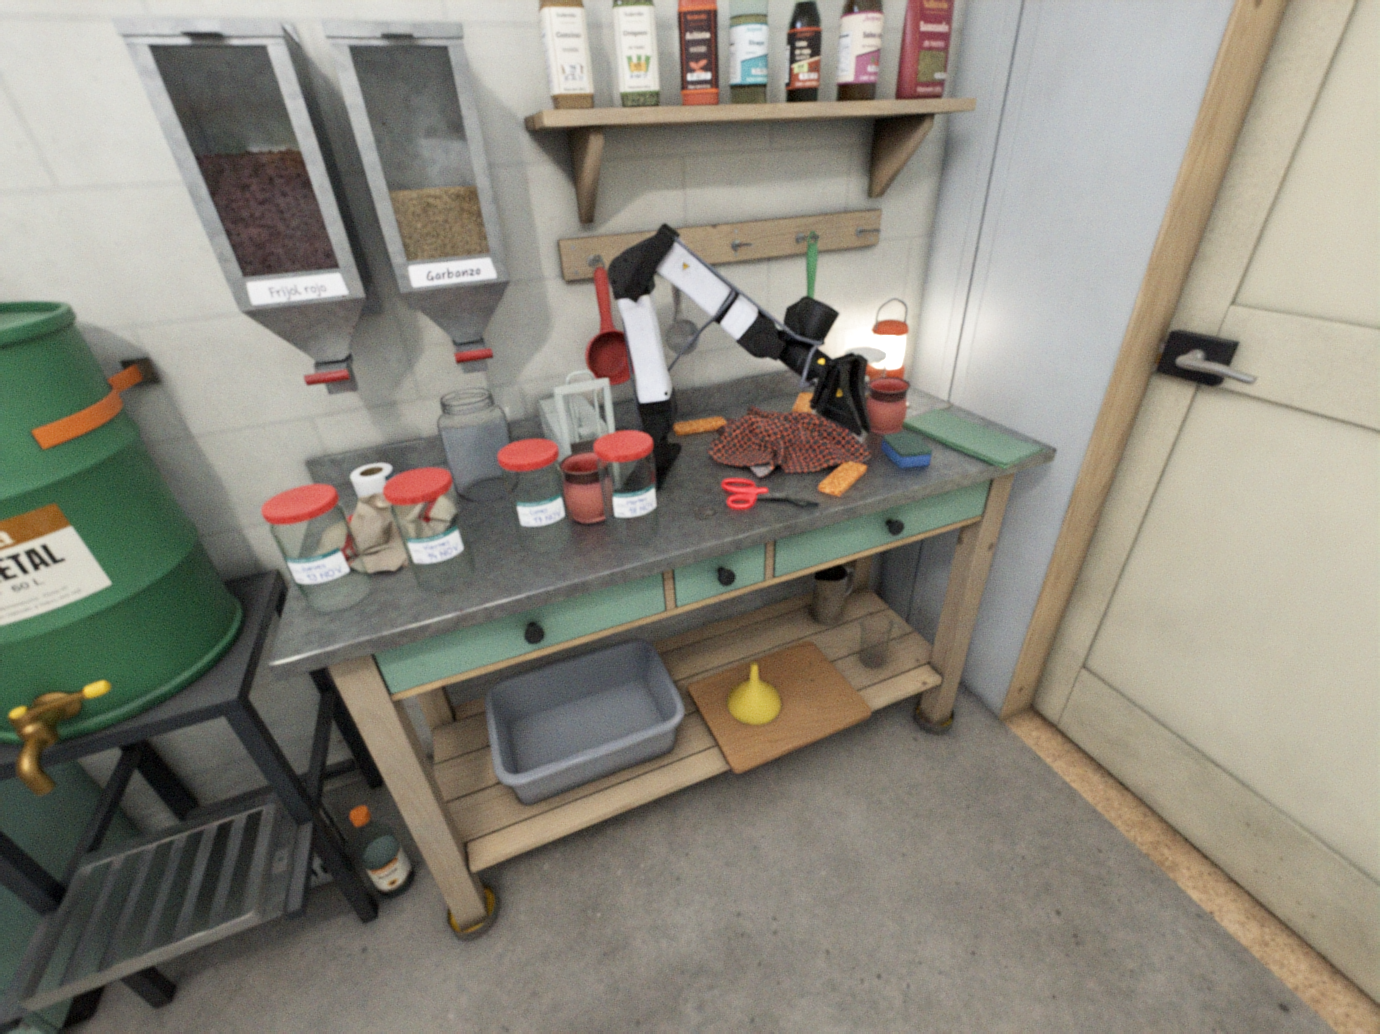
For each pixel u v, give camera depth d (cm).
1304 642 107.5
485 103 103.0
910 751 160.1
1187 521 120.9
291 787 106.0
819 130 126.8
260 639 107.8
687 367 140.8
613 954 122.6
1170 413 118.0
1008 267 131.8
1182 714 131.2
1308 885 115.1
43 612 80.7
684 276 98.7
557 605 96.8
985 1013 111.6
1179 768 133.6
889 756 159.1
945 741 162.3
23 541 77.0
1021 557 147.4
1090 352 119.3
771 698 144.4
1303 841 114.2
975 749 159.7
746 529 99.7
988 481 124.3
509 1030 112.7
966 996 113.9
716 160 121.7
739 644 168.2
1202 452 115.5
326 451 119.2
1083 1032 108.6
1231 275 103.8
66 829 121.6
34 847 113.5
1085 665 151.3
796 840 141.0
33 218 88.8
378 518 99.8
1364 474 94.9
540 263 118.1
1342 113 87.9
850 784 152.7
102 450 83.4
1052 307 124.5
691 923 126.9
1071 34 108.7
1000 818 143.3
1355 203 88.9
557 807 129.0
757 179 126.6
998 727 165.4
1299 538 104.6
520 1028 112.9
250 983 121.2
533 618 96.2
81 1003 115.6
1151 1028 108.6
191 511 115.0
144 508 89.6
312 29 90.7
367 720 92.5
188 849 103.8
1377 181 86.3
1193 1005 111.2
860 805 147.7
